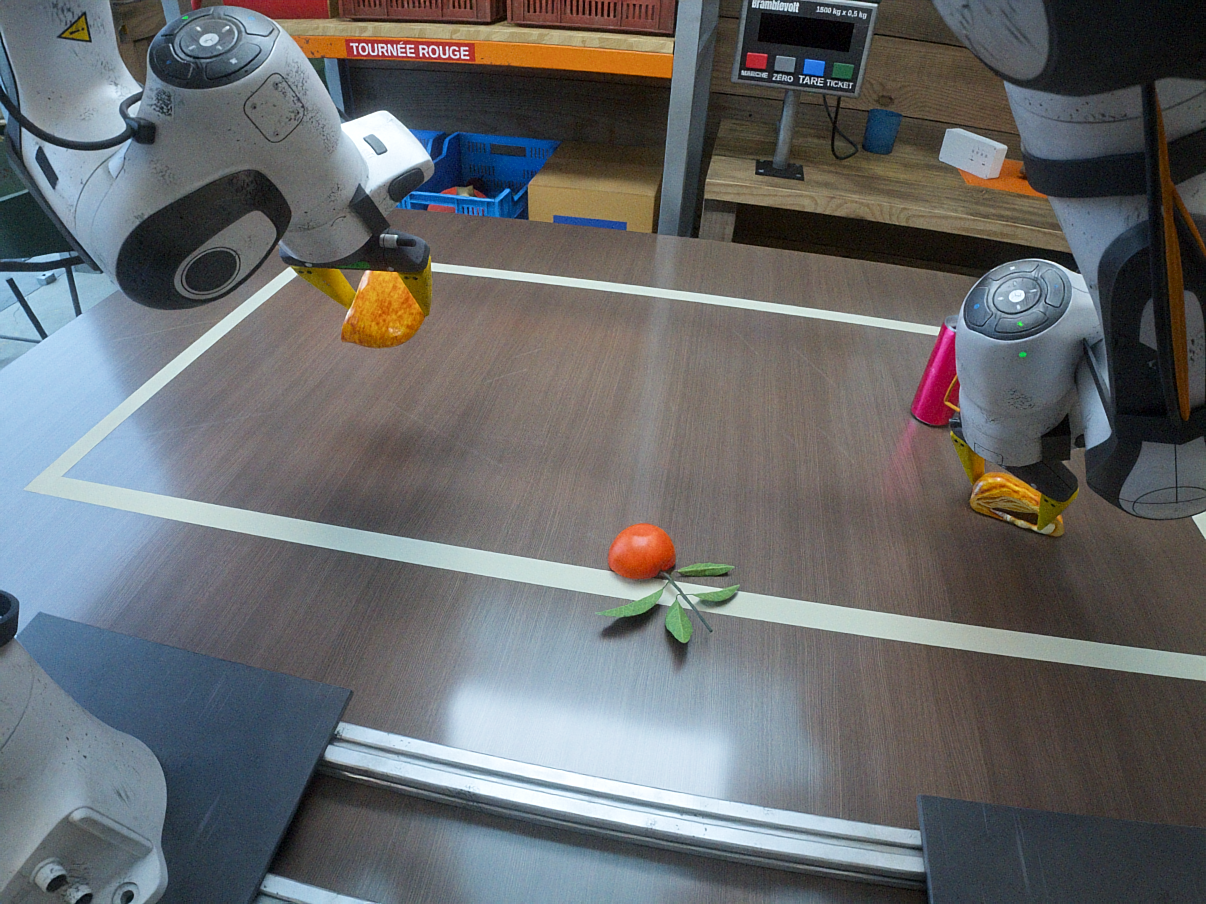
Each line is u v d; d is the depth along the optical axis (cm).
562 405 83.4
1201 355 32.4
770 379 89.9
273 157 38.1
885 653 57.7
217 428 77.3
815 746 51.0
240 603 58.7
